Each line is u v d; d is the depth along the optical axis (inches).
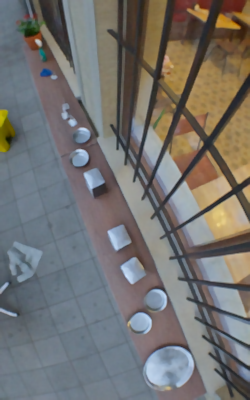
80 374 60.56
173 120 19.05
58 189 84.07
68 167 47.77
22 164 89.03
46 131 94.23
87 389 58.32
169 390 30.87
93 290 70.89
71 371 61.04
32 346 64.54
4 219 81.12
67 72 58.60
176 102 17.41
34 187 84.98
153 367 32.97
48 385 59.05
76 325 66.95
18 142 93.27
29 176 86.81
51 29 62.78
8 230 79.52
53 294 70.93
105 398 56.73
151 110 23.15
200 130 16.28
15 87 107.68
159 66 16.77
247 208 13.86
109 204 44.38
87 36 26.32
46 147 91.15
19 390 58.02
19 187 85.40
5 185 86.15
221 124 12.85
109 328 66.14
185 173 21.21
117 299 38.09
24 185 85.56
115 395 57.03
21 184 85.81
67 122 52.25
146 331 34.70
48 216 80.60
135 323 36.26
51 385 59.06
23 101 102.68
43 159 89.15
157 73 17.61
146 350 34.35
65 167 47.81
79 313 68.37
